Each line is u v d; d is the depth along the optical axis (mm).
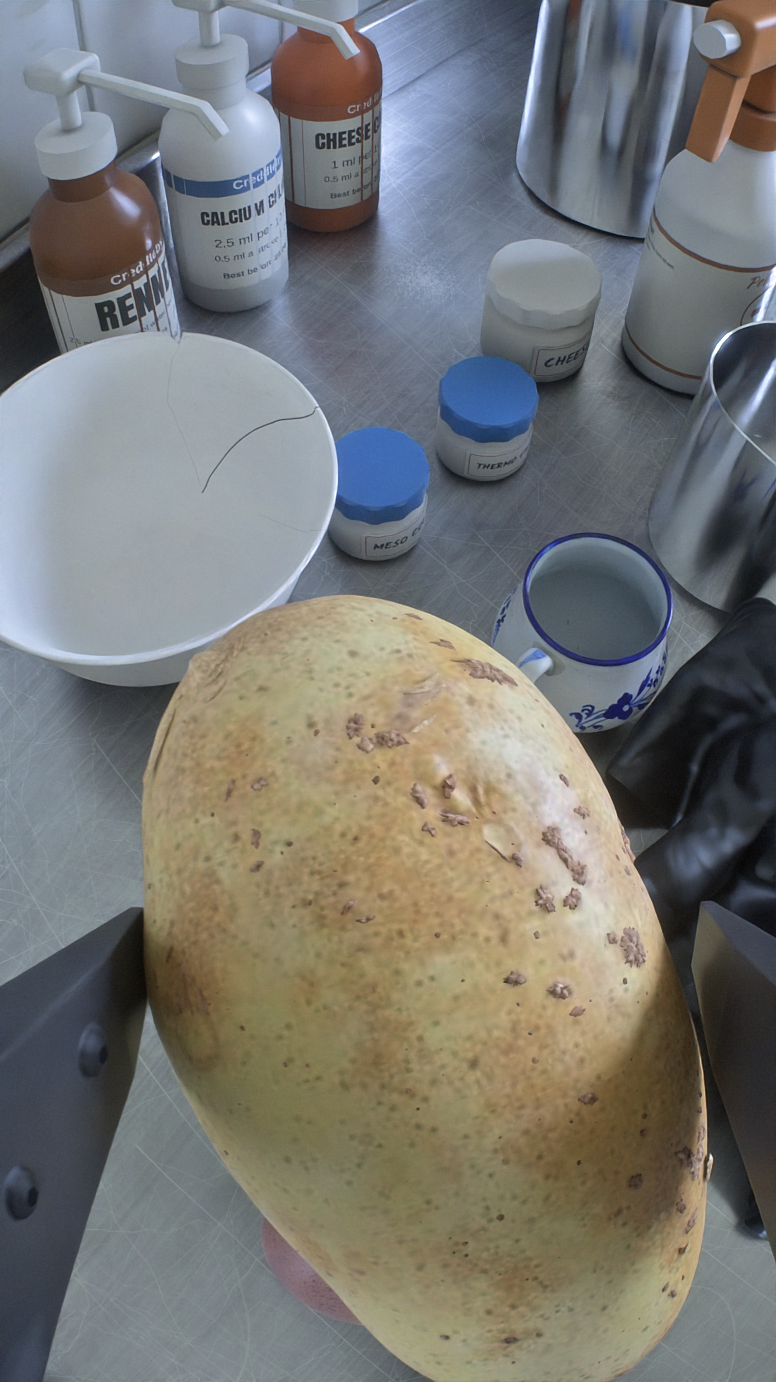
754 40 304
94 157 361
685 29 428
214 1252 303
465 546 447
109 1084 104
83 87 433
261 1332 288
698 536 409
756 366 412
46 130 361
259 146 429
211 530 431
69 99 342
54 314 426
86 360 386
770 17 303
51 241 384
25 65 390
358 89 466
